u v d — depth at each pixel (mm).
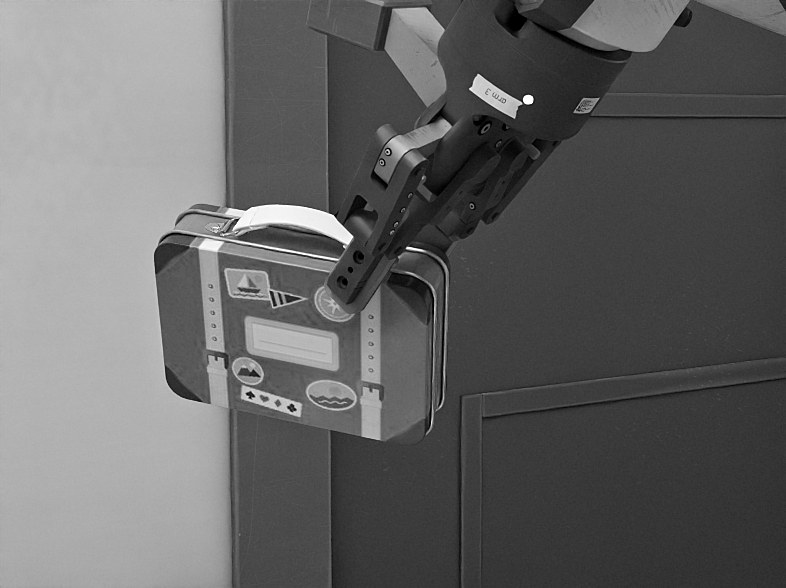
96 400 1040
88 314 1031
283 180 1090
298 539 1123
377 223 671
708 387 1368
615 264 1299
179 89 1053
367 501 1182
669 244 1331
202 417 1085
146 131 1043
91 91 1019
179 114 1055
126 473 1056
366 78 1149
